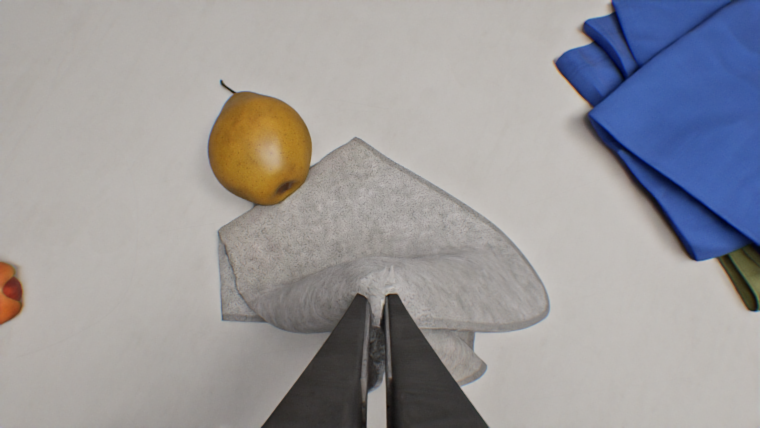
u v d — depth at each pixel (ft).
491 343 1.085
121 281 1.145
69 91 1.276
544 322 1.093
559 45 1.267
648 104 1.103
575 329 1.088
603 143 1.196
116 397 1.080
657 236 1.135
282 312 0.912
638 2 1.245
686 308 1.092
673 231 1.137
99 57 1.299
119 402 1.077
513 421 1.044
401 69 1.263
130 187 1.203
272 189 1.032
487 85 1.245
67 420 1.071
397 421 0.355
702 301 1.095
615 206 1.156
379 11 1.309
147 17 1.326
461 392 0.389
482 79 1.249
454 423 0.346
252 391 1.075
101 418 1.070
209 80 1.272
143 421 1.066
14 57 1.306
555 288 1.112
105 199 1.198
